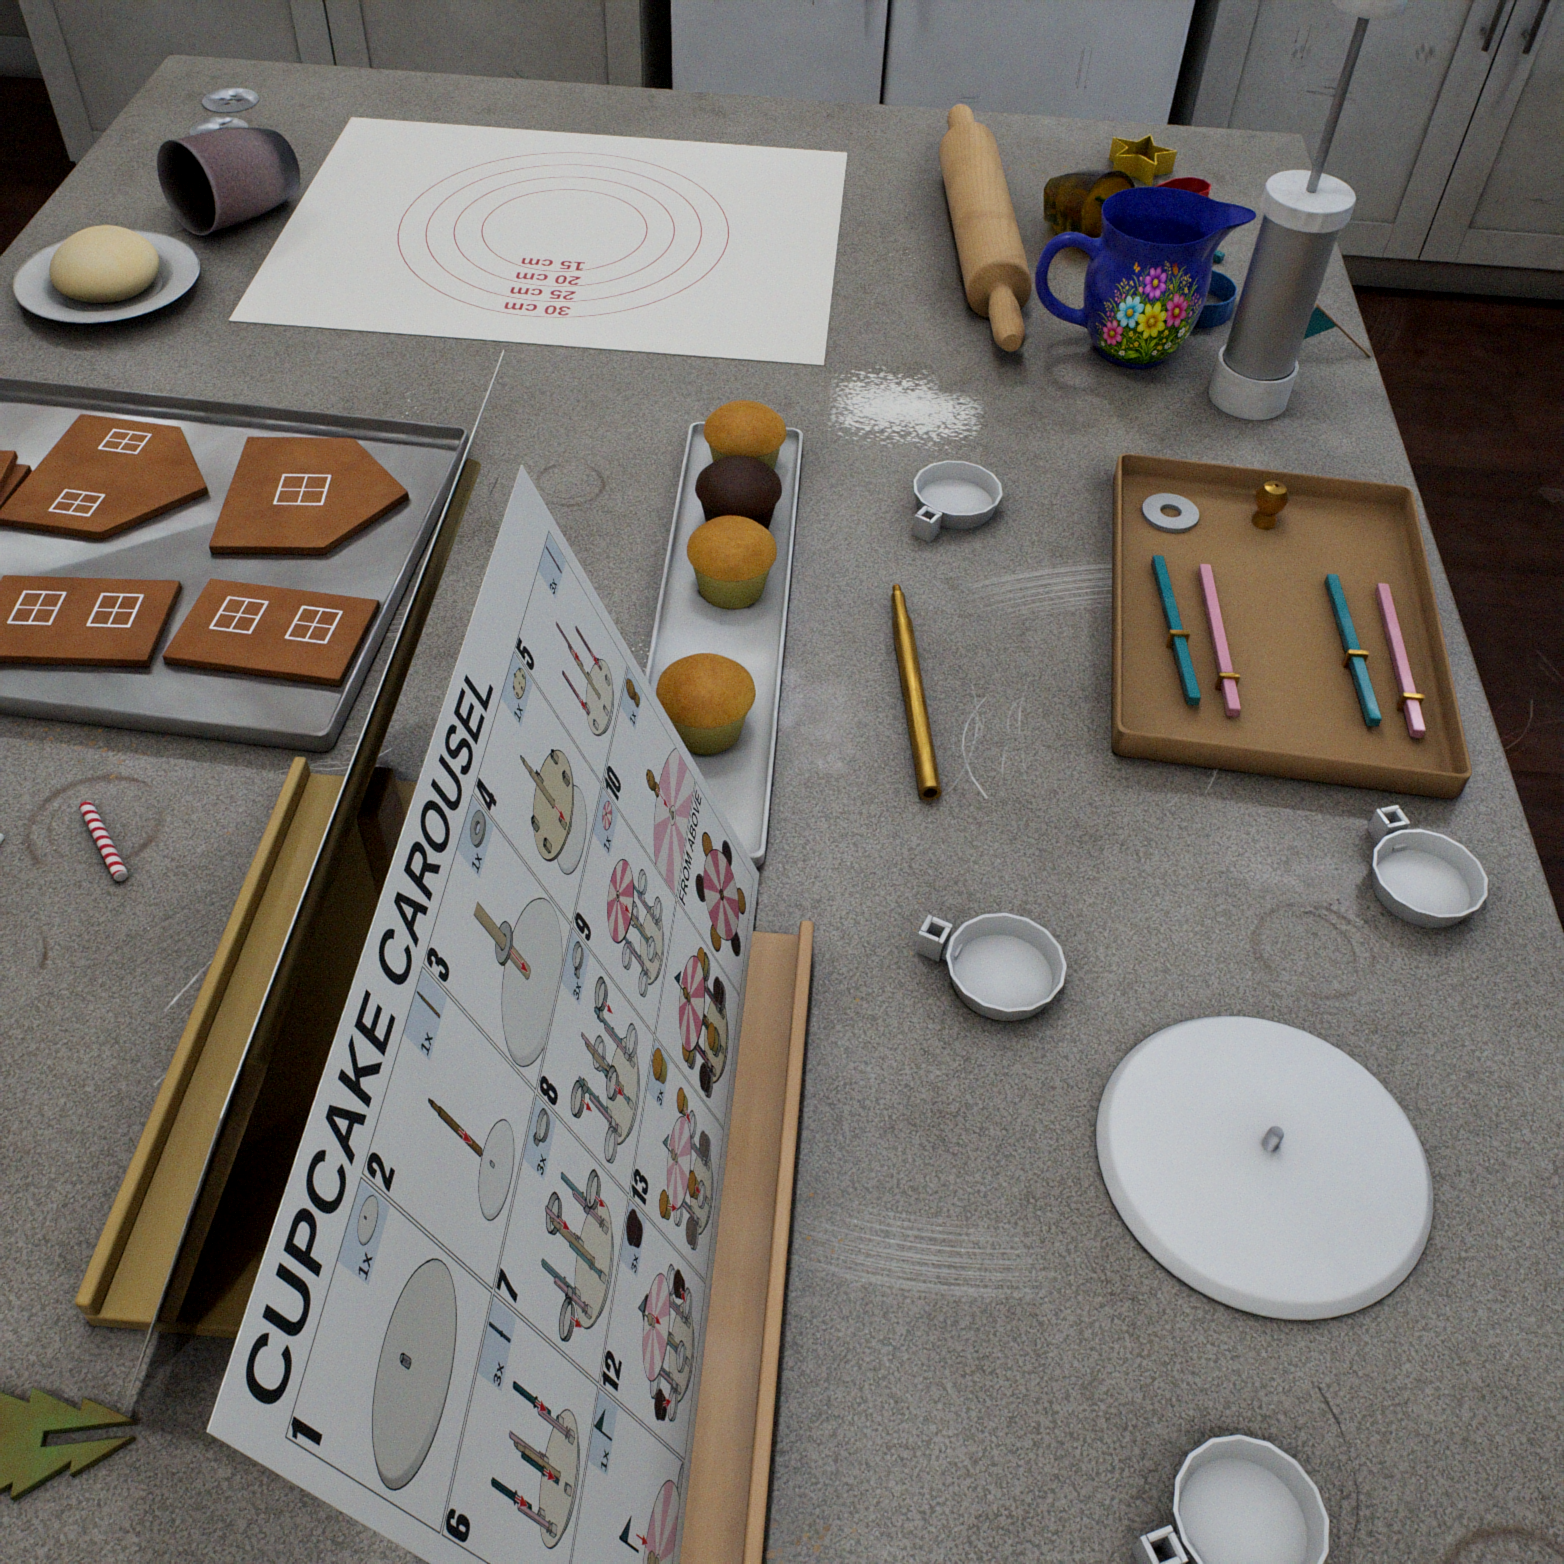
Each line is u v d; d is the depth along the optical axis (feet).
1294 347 3.877
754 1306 2.315
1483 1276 2.431
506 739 2.013
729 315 4.251
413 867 1.745
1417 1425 2.270
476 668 1.970
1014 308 4.093
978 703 3.261
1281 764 3.108
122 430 3.742
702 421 3.916
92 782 3.023
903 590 3.500
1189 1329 2.356
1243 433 3.966
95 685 3.186
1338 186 3.660
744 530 3.347
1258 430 3.977
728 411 3.647
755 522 3.384
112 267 4.070
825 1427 2.237
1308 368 4.184
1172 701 3.268
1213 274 4.385
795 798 3.061
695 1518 2.110
